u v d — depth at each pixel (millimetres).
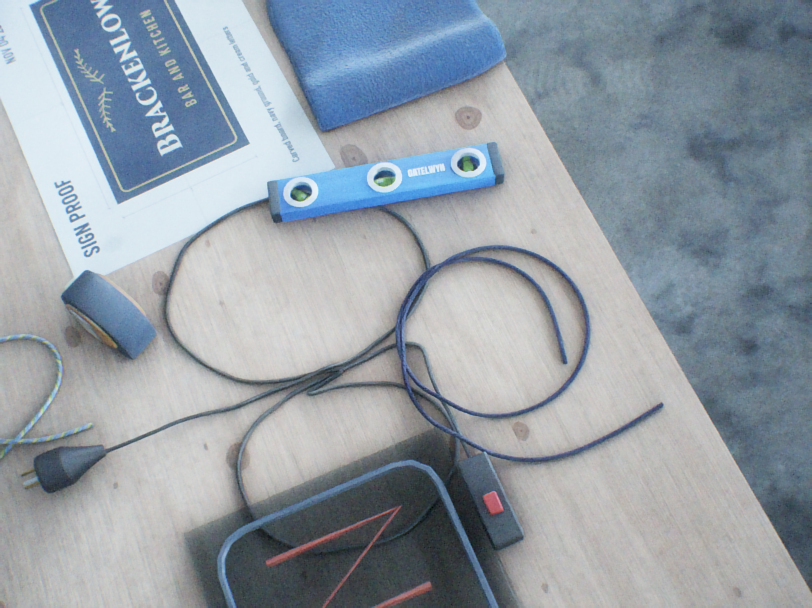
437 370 995
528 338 1001
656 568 904
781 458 1694
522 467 950
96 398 1014
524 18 2095
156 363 1024
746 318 1796
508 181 1073
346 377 1000
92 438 998
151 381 1016
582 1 2099
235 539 931
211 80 1157
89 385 1020
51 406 1015
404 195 1060
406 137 1105
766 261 1836
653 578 901
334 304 1033
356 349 1011
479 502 921
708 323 1798
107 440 995
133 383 1017
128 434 996
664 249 1862
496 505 913
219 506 960
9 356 1041
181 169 1113
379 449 969
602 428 958
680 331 1797
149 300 1052
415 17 1156
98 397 1014
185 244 1072
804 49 2007
